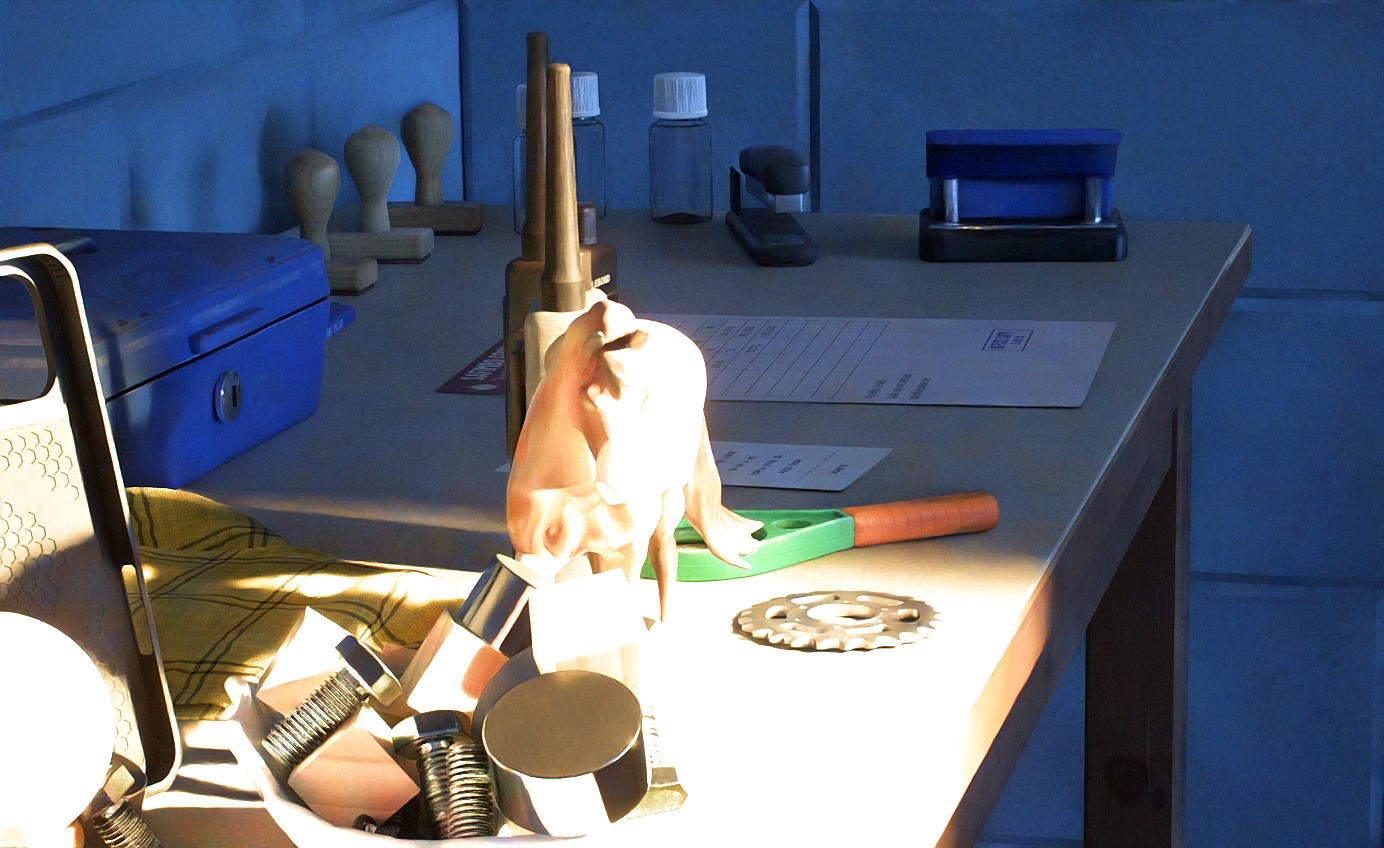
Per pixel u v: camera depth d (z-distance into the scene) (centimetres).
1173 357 172.0
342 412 161.0
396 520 140.7
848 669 119.1
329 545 136.9
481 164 252.8
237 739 94.7
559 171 118.3
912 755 109.8
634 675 91.5
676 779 94.1
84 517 106.6
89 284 146.6
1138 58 240.1
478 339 177.8
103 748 94.1
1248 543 245.4
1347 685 245.8
